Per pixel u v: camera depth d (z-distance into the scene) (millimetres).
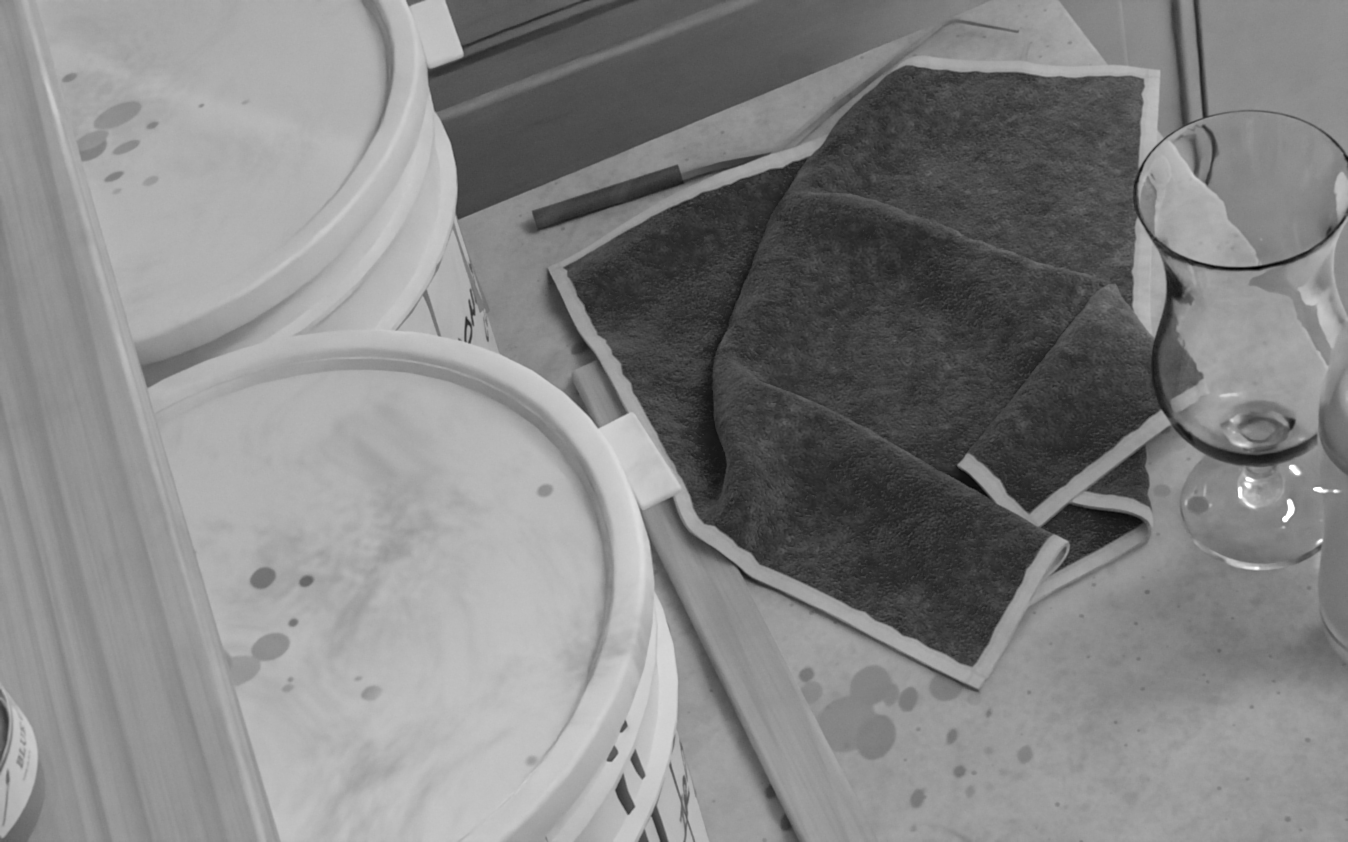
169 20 1058
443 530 849
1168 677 1028
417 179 1005
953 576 1073
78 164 707
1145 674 1031
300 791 793
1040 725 1027
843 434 1128
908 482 1104
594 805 802
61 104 726
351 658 823
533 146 1445
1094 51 1268
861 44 1466
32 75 721
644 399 1170
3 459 625
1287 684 1014
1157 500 1085
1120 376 1112
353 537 855
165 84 1031
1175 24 1535
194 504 880
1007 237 1198
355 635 828
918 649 1060
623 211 1267
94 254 667
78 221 676
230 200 977
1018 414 1110
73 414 630
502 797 776
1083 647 1046
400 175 975
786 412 1134
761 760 1036
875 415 1145
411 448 875
